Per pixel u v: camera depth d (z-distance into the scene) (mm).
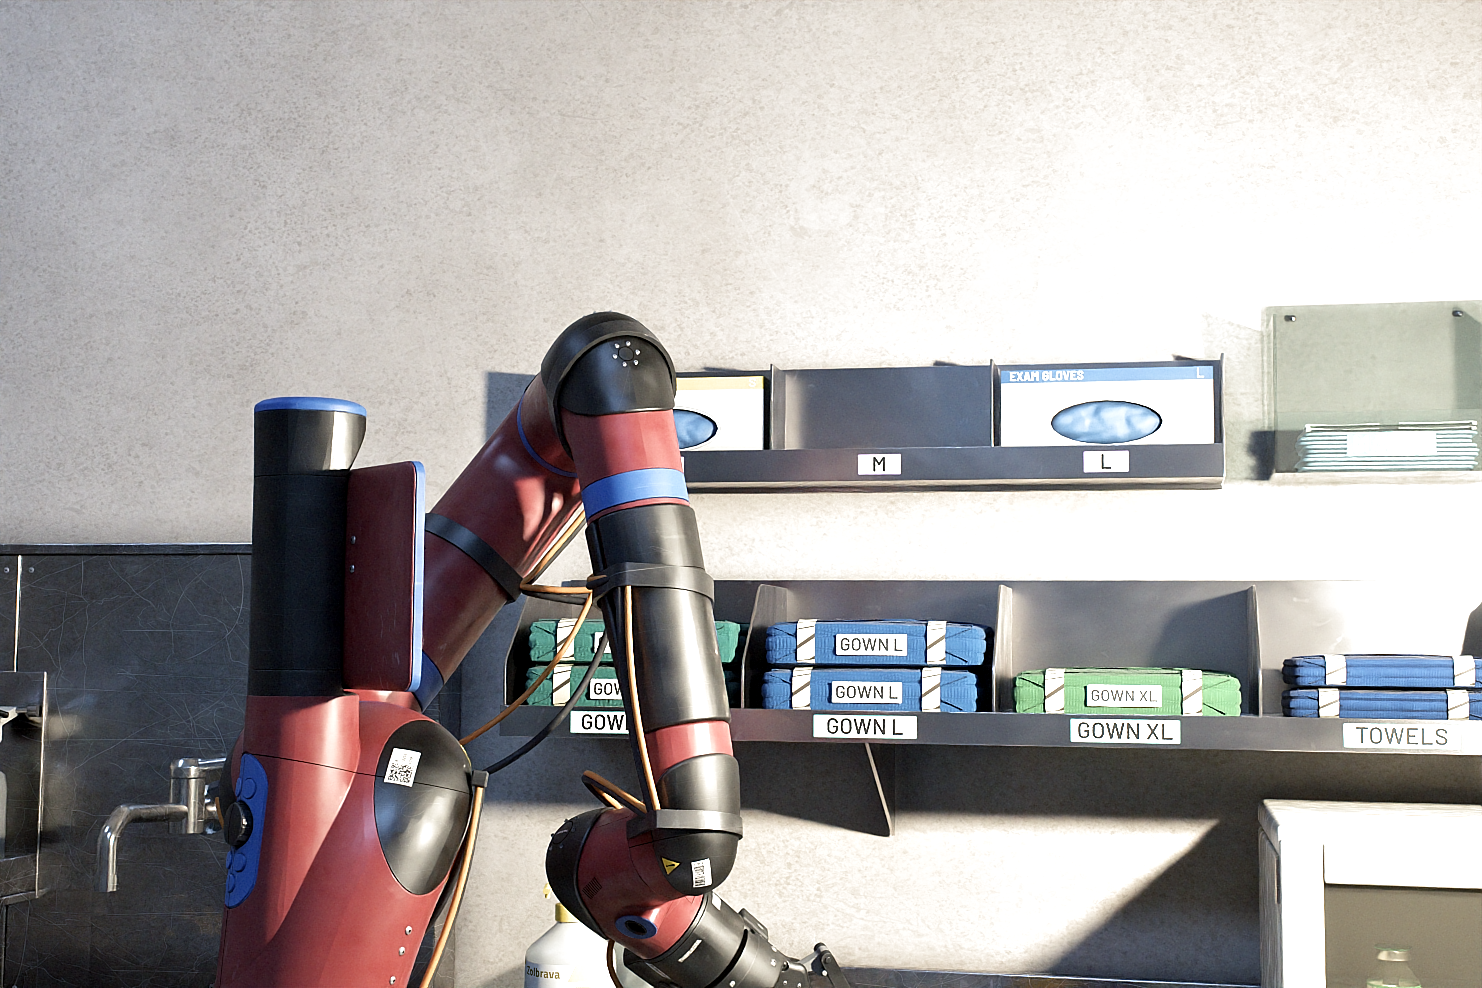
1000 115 2310
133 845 2383
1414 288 2193
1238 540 2211
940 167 2320
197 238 2520
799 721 2036
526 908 2354
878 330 2320
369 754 1420
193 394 2504
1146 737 1959
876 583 2283
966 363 2294
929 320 2308
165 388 2513
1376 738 1913
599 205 2407
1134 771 2215
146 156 2546
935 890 2252
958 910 2244
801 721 2036
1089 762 2227
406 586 1340
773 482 2242
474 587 1677
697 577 1570
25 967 2400
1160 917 2196
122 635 2409
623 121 2410
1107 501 2246
